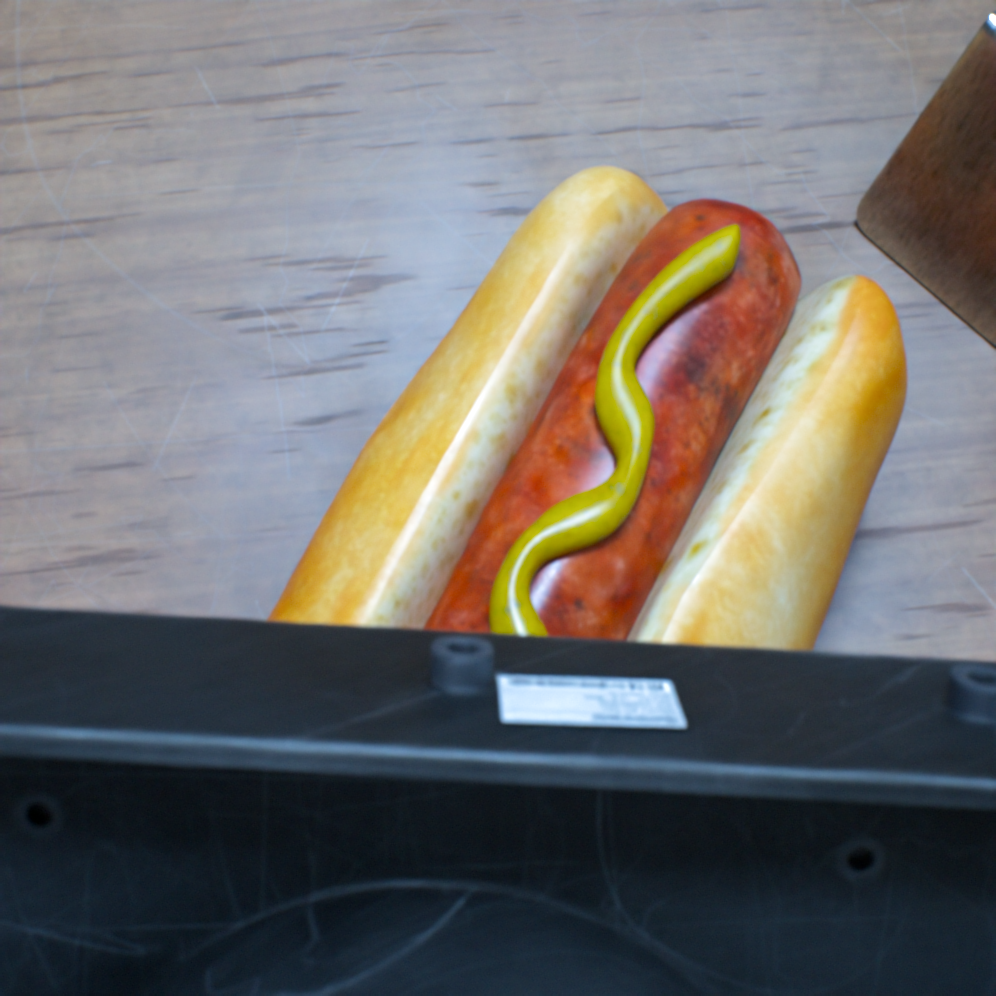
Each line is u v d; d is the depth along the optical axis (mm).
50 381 244
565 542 187
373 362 244
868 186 251
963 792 110
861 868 122
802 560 193
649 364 195
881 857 122
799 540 192
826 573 200
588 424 194
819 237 249
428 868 122
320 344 245
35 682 115
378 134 255
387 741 110
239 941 121
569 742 111
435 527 192
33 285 248
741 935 124
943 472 238
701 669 124
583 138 254
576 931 121
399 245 249
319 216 251
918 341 244
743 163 252
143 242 250
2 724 109
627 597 193
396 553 190
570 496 192
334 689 117
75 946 124
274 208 251
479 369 198
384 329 245
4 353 245
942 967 125
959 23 259
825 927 124
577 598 189
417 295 247
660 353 195
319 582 195
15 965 125
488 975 112
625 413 189
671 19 260
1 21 261
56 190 253
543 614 187
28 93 257
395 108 256
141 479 239
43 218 251
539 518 189
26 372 244
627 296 200
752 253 200
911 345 244
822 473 192
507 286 204
